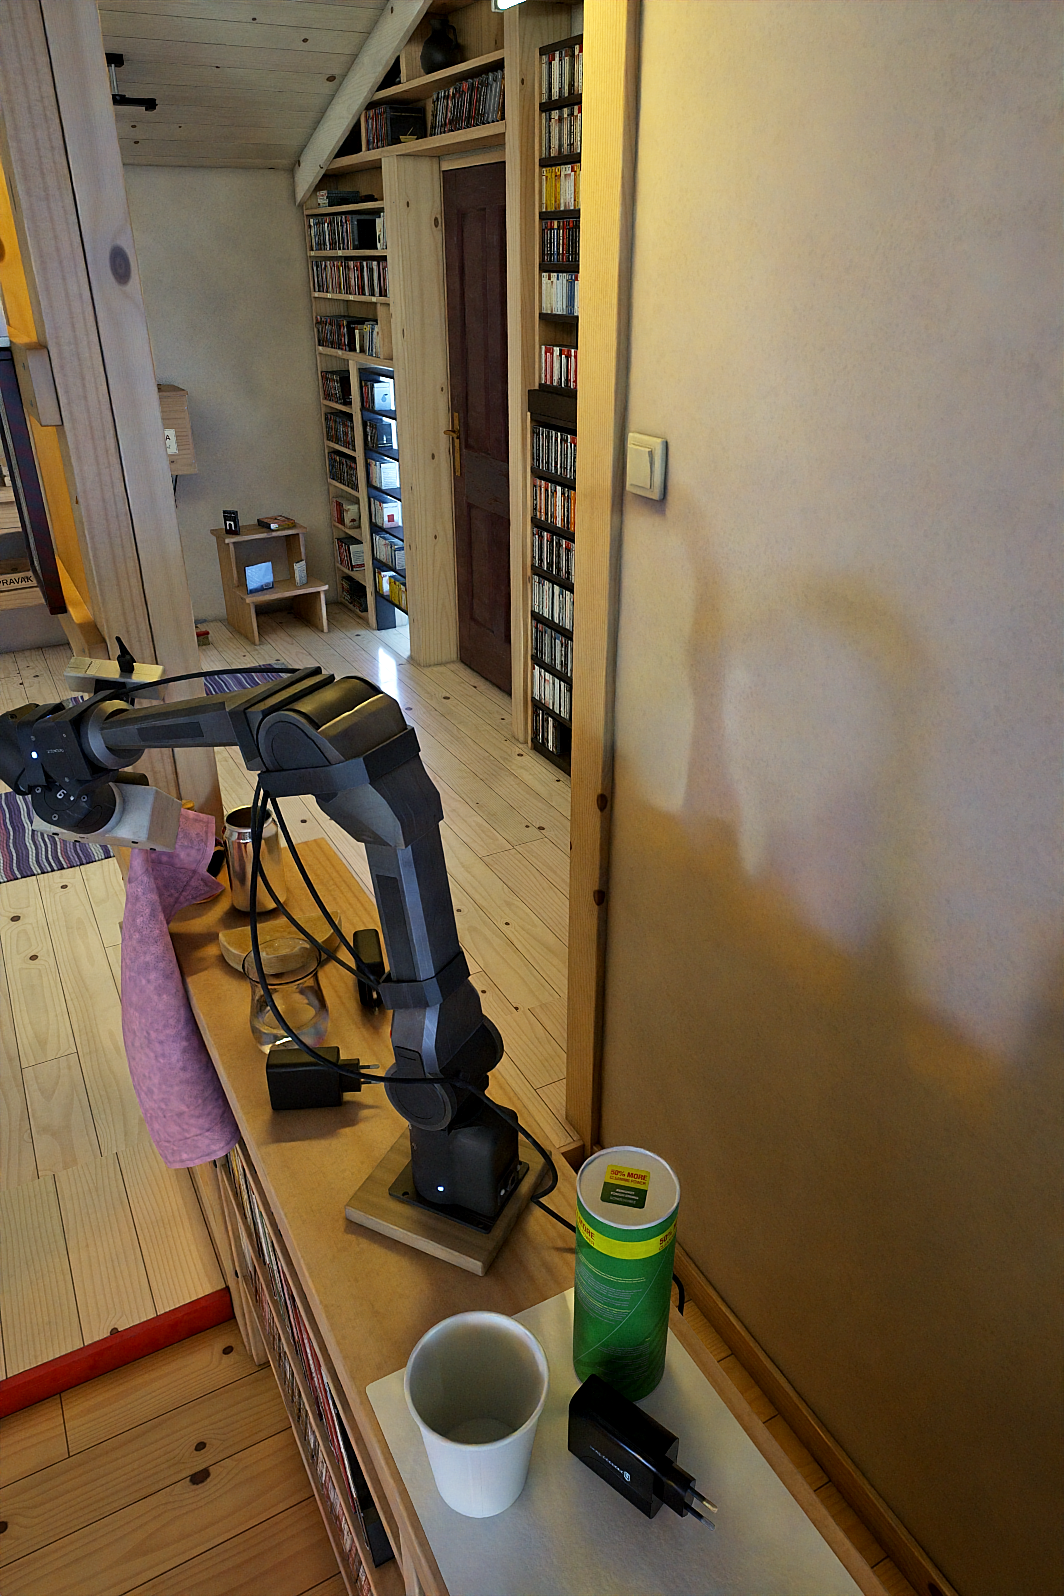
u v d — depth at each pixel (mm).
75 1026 2452
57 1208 1983
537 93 2897
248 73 3716
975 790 1073
